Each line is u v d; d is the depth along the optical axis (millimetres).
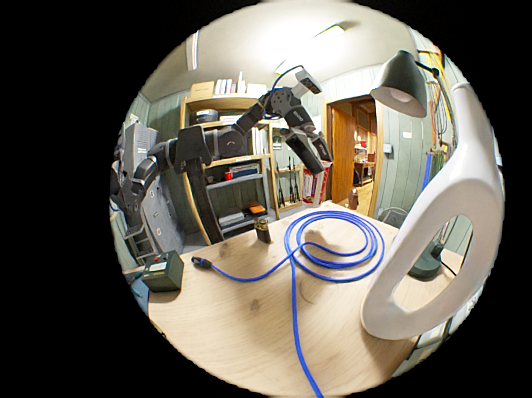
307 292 146
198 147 252
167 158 178
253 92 1108
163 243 576
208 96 723
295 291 138
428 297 74
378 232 266
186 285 101
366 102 2859
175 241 872
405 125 890
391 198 1309
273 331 83
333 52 682
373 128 4752
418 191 991
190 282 111
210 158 295
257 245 244
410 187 1068
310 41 494
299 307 122
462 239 129
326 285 156
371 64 748
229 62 589
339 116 1881
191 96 576
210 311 81
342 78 1208
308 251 232
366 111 4057
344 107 2991
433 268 107
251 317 97
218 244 229
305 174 251
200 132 239
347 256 212
